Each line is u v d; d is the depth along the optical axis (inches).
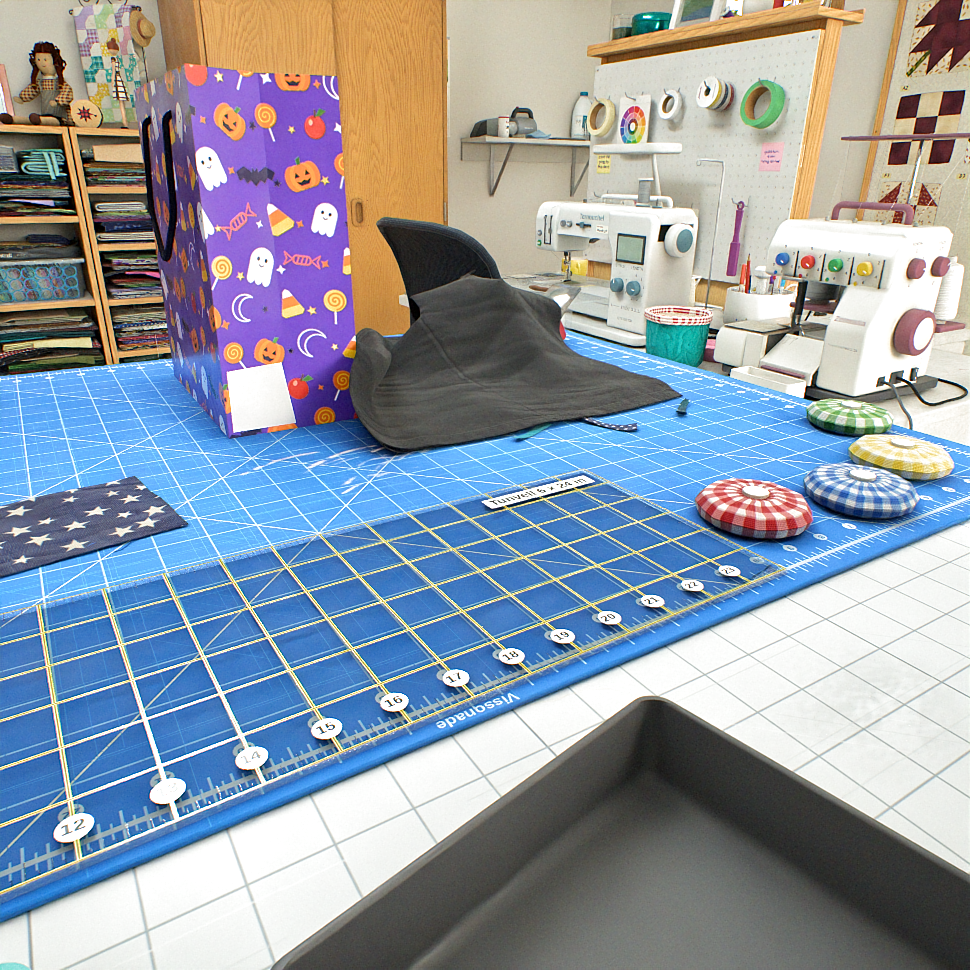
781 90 71.49
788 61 71.18
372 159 114.99
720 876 7.90
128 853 8.06
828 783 9.29
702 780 8.59
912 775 9.43
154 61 115.72
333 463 18.83
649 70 85.92
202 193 17.99
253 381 20.38
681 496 17.22
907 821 8.76
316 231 19.99
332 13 104.17
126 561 14.01
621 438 20.93
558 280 77.94
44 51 104.09
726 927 7.37
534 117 153.67
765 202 76.38
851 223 47.91
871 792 9.16
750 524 14.94
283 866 8.07
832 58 70.09
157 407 23.00
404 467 18.65
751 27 72.93
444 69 116.13
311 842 8.37
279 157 19.09
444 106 118.18
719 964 7.02
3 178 101.12
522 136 144.15
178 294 22.88
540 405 23.45
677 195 86.08
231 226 18.80
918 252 45.17
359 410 20.16
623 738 8.67
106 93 108.95
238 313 19.61
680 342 55.45
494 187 151.96
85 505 16.22
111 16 104.38
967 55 100.22
